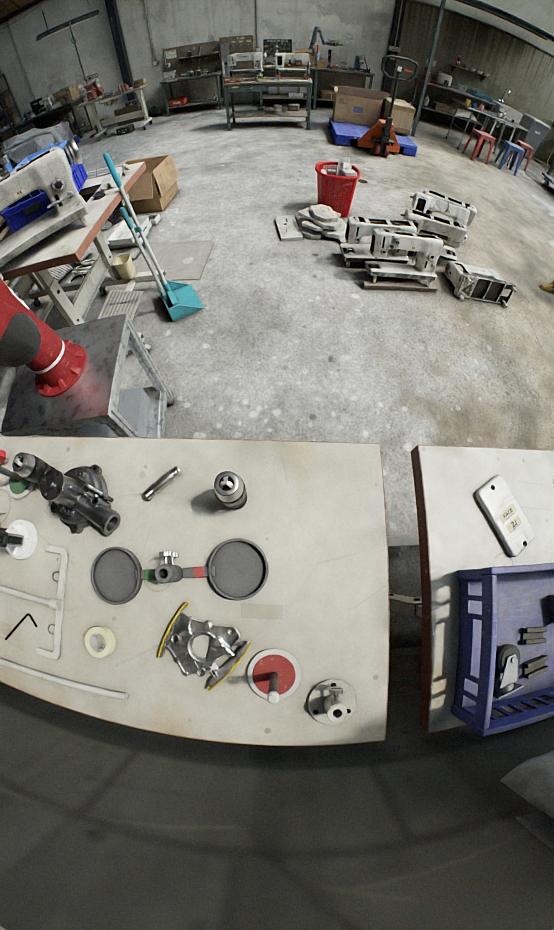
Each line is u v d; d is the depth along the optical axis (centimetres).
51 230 83.0
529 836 13.4
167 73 307.3
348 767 36.6
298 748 43.4
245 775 34.7
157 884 12.6
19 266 85.9
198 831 21.6
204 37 267.2
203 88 362.9
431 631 46.9
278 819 25.0
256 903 11.9
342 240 197.7
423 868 14.3
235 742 40.5
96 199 100.5
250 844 20.3
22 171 61.4
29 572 49.6
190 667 44.7
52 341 75.1
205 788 30.4
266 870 16.4
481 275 180.6
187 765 35.6
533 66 213.9
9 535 45.8
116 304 159.9
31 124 317.1
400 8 193.0
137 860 15.1
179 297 178.1
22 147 278.8
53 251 87.1
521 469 57.3
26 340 51.9
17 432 82.3
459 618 47.3
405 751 39.3
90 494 52.6
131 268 164.5
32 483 55.5
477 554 51.4
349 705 42.4
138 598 49.1
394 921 8.5
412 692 65.7
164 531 53.4
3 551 50.8
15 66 210.0
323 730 41.3
